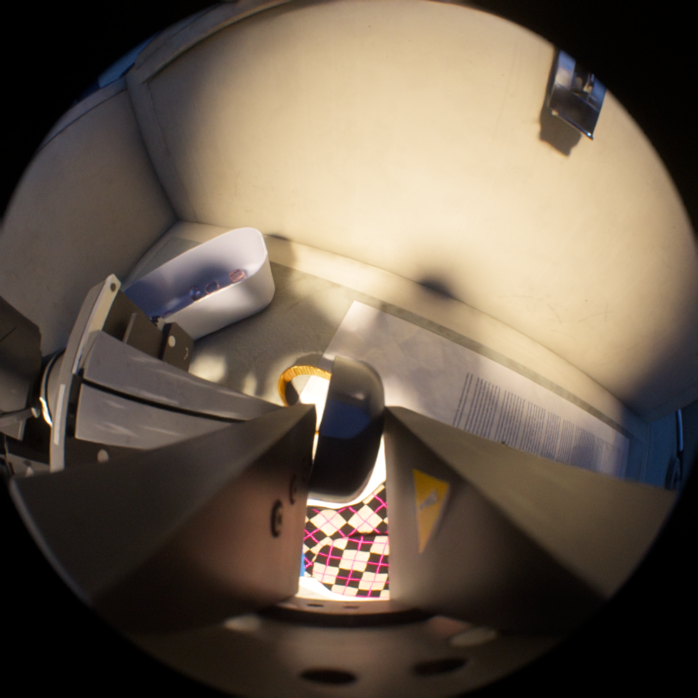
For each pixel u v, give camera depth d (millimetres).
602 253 113
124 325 80
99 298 60
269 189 256
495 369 242
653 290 76
